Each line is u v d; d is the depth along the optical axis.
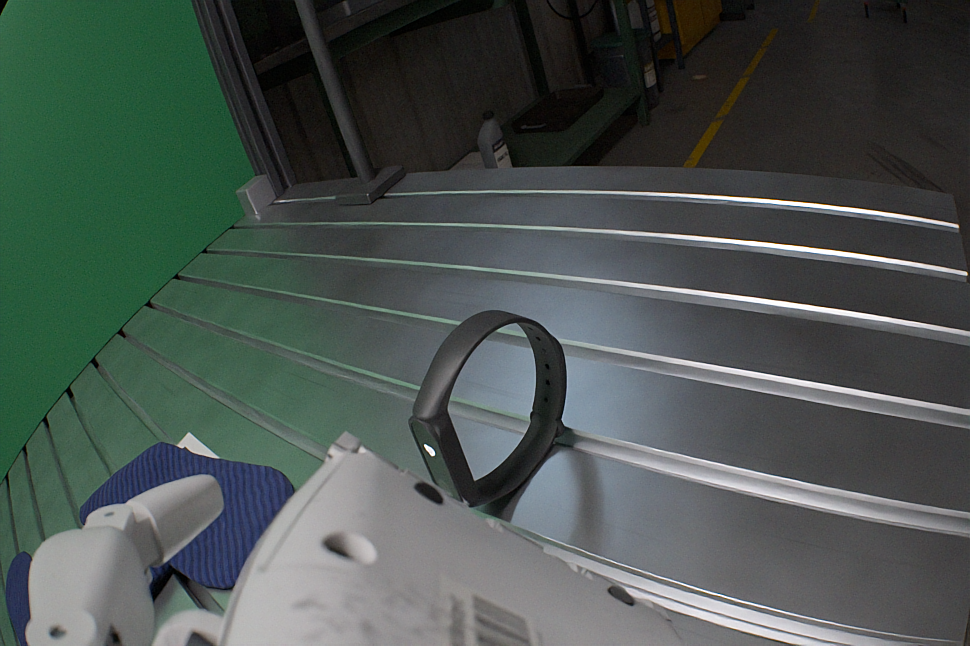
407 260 0.446
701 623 0.177
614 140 2.544
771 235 0.334
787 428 0.227
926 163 1.720
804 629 0.166
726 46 3.419
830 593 0.166
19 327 0.442
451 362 0.206
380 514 0.071
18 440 0.442
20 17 0.315
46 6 0.361
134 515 0.089
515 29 2.587
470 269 0.408
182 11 0.567
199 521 0.108
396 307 0.396
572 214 0.425
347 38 1.184
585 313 0.328
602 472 0.241
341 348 0.377
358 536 0.062
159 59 0.559
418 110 2.162
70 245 0.501
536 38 2.755
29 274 0.450
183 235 0.645
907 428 0.202
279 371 0.379
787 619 0.167
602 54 2.614
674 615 0.182
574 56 3.074
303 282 0.479
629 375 0.281
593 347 0.306
